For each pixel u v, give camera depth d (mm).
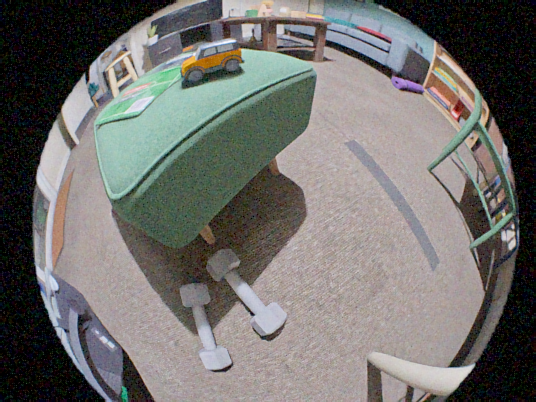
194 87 164
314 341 380
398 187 536
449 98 759
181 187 184
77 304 232
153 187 149
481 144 543
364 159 571
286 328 393
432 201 525
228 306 409
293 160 557
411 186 542
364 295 418
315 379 338
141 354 330
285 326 395
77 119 574
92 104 840
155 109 151
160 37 704
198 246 459
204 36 1173
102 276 406
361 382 322
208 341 336
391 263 447
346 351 366
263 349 373
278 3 852
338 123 636
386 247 463
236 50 145
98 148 162
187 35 1004
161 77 195
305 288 428
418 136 668
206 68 154
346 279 434
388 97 798
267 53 206
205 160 190
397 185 539
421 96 980
